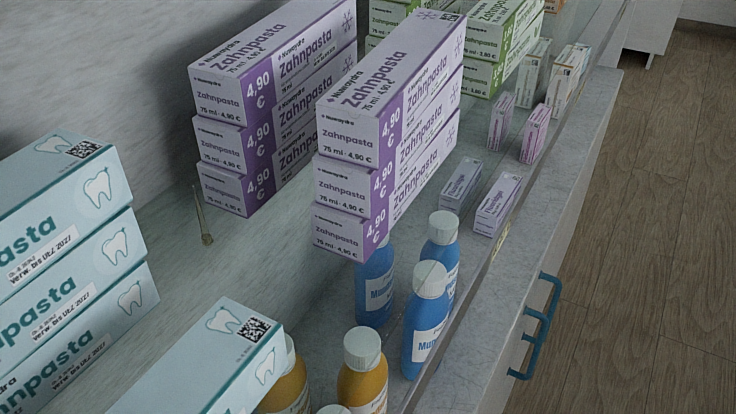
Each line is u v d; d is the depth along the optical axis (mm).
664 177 2041
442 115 444
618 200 1940
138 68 394
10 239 258
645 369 1422
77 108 361
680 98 2488
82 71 356
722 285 1639
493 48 533
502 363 799
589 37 1333
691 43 2934
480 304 784
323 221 381
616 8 1269
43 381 299
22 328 277
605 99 1227
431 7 613
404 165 394
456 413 657
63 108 353
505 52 552
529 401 1353
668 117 2363
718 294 1613
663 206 1915
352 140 337
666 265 1701
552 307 930
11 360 277
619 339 1492
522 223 914
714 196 1957
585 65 1317
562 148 1081
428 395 675
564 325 1528
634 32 2640
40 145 297
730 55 2823
